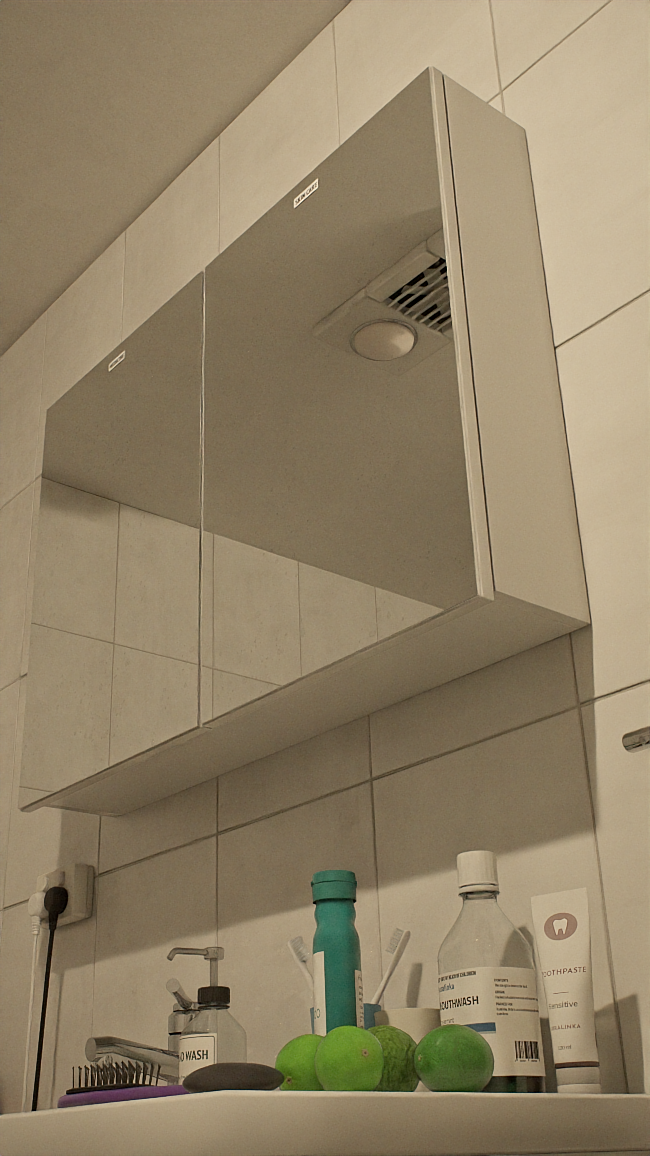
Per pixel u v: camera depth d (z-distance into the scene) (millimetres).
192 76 2015
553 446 1285
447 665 1306
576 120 1423
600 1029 1097
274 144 1966
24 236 2345
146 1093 992
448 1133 844
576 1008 1028
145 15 1906
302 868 1468
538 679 1256
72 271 2441
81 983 1788
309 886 1450
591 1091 1003
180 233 2148
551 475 1263
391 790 1383
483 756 1287
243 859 1562
